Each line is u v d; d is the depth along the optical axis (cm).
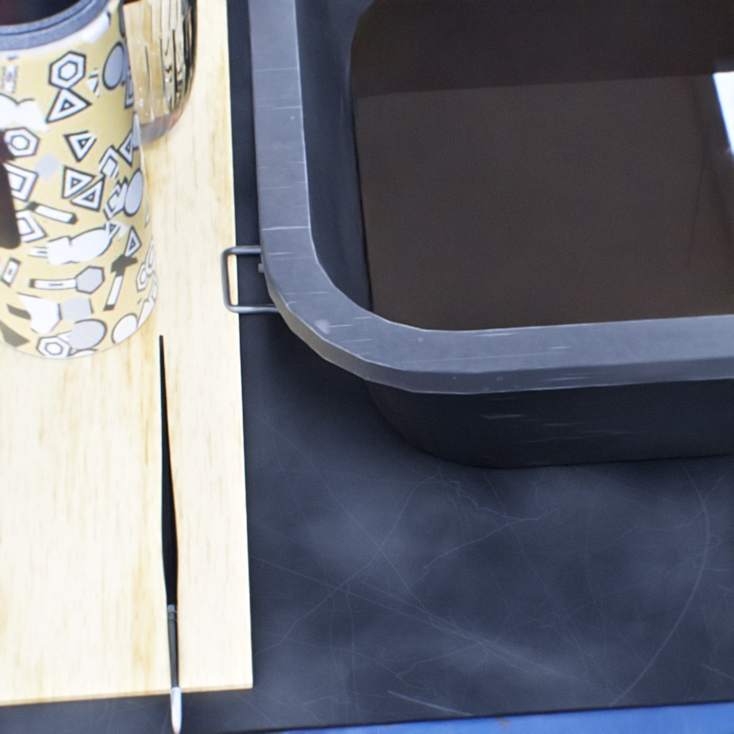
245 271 87.8
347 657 75.9
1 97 74.0
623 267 85.1
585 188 88.0
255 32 81.4
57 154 76.3
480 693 74.8
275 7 82.3
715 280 84.6
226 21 97.8
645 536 79.0
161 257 88.0
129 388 83.5
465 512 79.8
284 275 73.4
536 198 87.6
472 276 84.9
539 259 85.5
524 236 86.3
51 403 83.1
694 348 71.0
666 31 94.1
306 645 76.2
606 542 78.9
